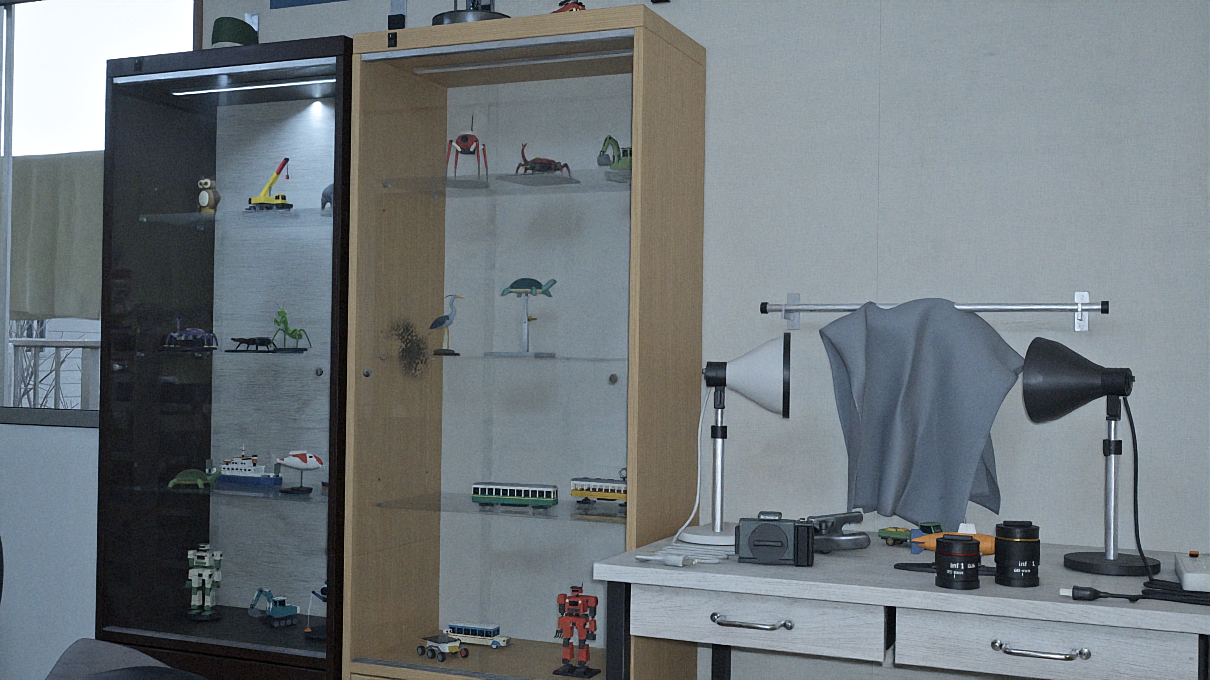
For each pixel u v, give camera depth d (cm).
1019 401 227.9
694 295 246.0
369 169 246.3
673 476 236.2
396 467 256.2
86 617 326.3
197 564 277.3
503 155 267.5
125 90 271.1
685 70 240.0
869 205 239.0
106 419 267.0
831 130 242.1
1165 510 218.2
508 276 266.6
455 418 271.1
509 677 230.1
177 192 285.8
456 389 271.1
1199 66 217.2
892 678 236.0
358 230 243.1
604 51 237.7
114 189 268.5
